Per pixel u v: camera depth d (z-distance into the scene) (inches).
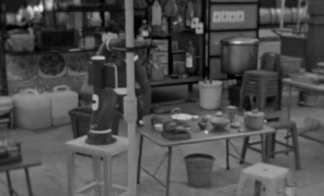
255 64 260.29
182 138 138.22
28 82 230.92
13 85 228.15
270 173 135.31
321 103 261.66
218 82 263.40
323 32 256.06
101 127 131.50
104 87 130.94
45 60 232.34
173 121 156.47
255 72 248.07
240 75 262.41
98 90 130.23
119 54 248.20
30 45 216.07
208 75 272.81
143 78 141.88
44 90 235.04
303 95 265.24
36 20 283.29
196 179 153.75
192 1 273.77
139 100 148.89
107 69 129.42
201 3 266.18
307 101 263.26
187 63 274.62
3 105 214.09
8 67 225.51
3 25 220.84
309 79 170.48
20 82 229.28
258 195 148.13
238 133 143.57
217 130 146.71
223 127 147.55
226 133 143.58
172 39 300.30
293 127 167.43
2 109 214.30
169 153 136.56
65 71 237.68
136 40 240.68
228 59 257.51
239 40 254.14
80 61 239.97
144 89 143.63
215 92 255.76
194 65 274.31
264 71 251.39
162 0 269.96
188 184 157.03
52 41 224.30
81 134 183.45
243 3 272.09
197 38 275.69
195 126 151.12
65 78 238.39
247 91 251.24
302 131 178.55
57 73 236.15
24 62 228.23
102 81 130.09
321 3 252.56
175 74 285.11
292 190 94.85
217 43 262.40
